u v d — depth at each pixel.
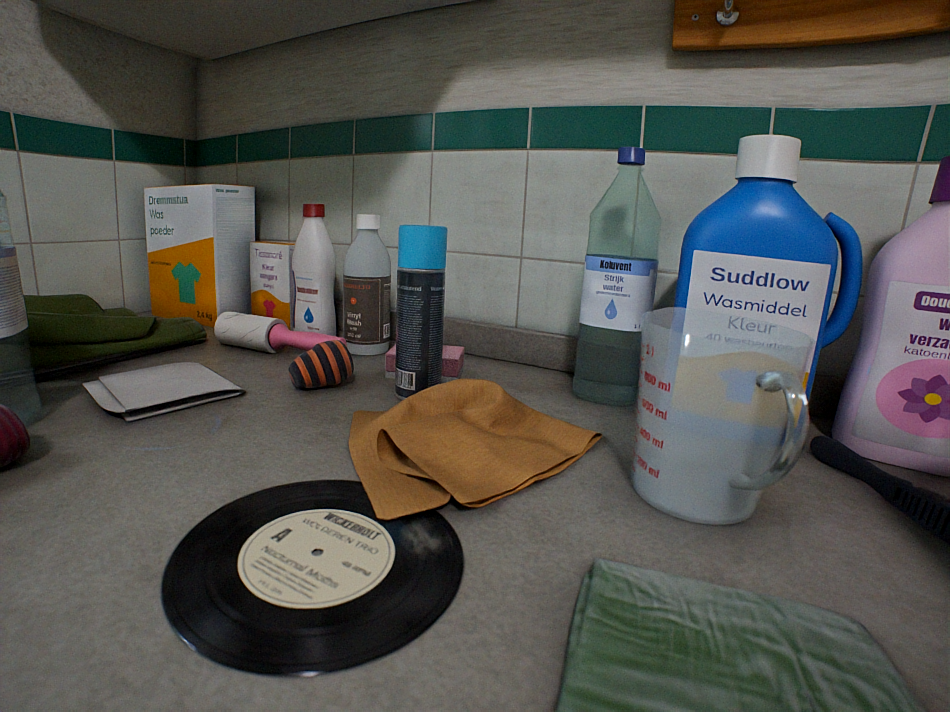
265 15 0.678
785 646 0.200
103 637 0.199
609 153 0.592
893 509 0.333
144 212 0.875
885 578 0.260
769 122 0.502
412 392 0.523
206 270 0.792
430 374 0.523
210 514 0.299
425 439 0.379
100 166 0.784
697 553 0.286
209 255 0.782
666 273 0.591
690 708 0.173
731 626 0.212
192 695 0.178
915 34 0.424
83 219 0.775
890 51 0.444
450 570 0.267
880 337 0.401
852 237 0.407
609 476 0.384
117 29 0.716
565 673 0.195
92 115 0.762
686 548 0.292
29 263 0.711
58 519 0.277
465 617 0.234
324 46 0.763
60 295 0.706
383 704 0.182
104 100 0.774
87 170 0.766
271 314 0.817
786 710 0.172
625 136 0.579
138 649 0.195
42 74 0.689
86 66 0.739
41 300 0.664
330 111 0.782
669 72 0.546
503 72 0.639
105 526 0.276
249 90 0.859
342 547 0.281
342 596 0.241
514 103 0.642
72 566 0.240
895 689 0.184
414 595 0.246
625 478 0.381
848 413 0.429
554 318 0.670
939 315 0.367
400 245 0.497
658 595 0.229
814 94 0.481
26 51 0.668
